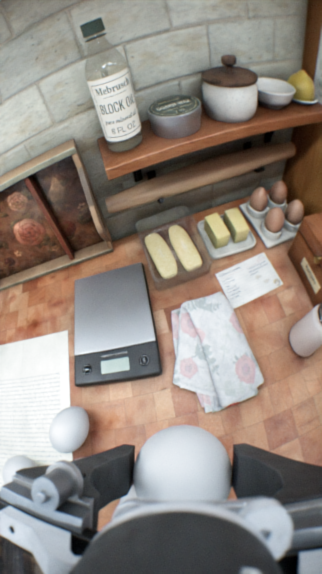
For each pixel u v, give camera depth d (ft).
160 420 1.021
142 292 1.377
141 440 1.004
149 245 1.585
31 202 1.474
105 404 1.181
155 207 1.631
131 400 1.138
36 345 1.570
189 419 0.963
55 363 1.438
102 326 1.367
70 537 0.171
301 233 0.935
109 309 1.409
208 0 0.625
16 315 1.800
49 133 1.183
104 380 1.202
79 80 0.974
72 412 1.070
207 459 0.306
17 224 1.603
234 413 0.877
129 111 0.868
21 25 0.746
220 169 1.173
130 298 1.389
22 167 1.248
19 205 1.483
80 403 1.237
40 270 1.908
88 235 1.736
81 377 1.261
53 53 0.865
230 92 0.736
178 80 0.965
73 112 1.103
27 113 1.083
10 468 0.966
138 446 0.993
